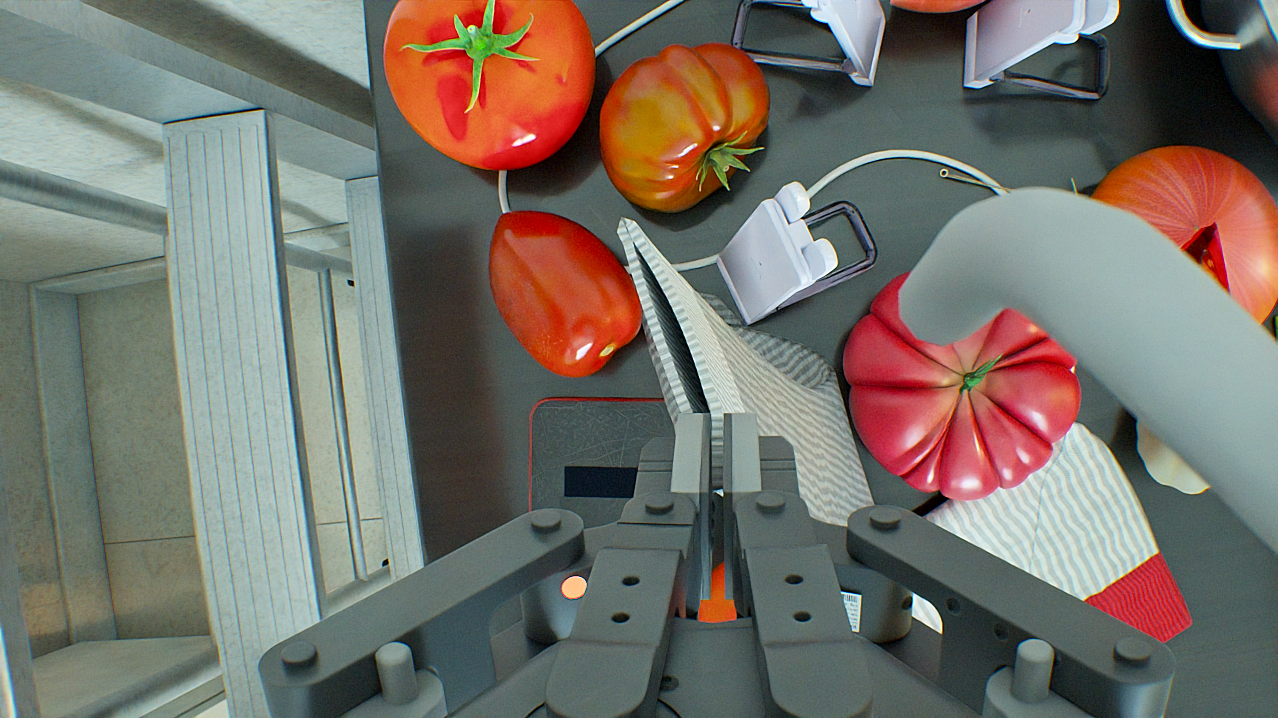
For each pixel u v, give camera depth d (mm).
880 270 473
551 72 431
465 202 494
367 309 847
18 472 1269
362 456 1378
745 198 480
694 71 416
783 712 117
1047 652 135
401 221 498
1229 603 451
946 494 424
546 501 477
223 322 602
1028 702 137
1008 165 467
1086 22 369
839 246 475
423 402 494
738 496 184
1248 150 455
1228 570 451
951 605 151
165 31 605
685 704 132
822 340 475
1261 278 385
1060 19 377
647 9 487
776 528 170
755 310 448
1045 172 465
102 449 1422
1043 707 135
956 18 471
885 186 473
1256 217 384
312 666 139
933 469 415
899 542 164
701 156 435
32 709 368
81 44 454
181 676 729
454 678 155
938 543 163
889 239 473
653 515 176
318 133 694
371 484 1375
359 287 846
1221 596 451
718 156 438
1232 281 382
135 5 559
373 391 844
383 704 143
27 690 367
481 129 435
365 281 848
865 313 473
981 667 149
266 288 605
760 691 133
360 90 788
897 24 474
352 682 140
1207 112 457
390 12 501
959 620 151
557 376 488
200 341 599
